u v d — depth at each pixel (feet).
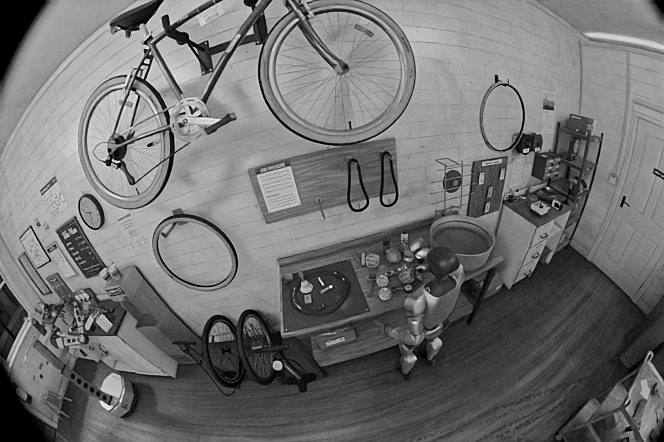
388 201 4.692
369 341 5.309
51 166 1.917
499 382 3.978
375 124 2.924
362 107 3.839
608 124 3.919
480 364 4.605
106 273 3.243
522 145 4.790
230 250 4.219
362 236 5.367
